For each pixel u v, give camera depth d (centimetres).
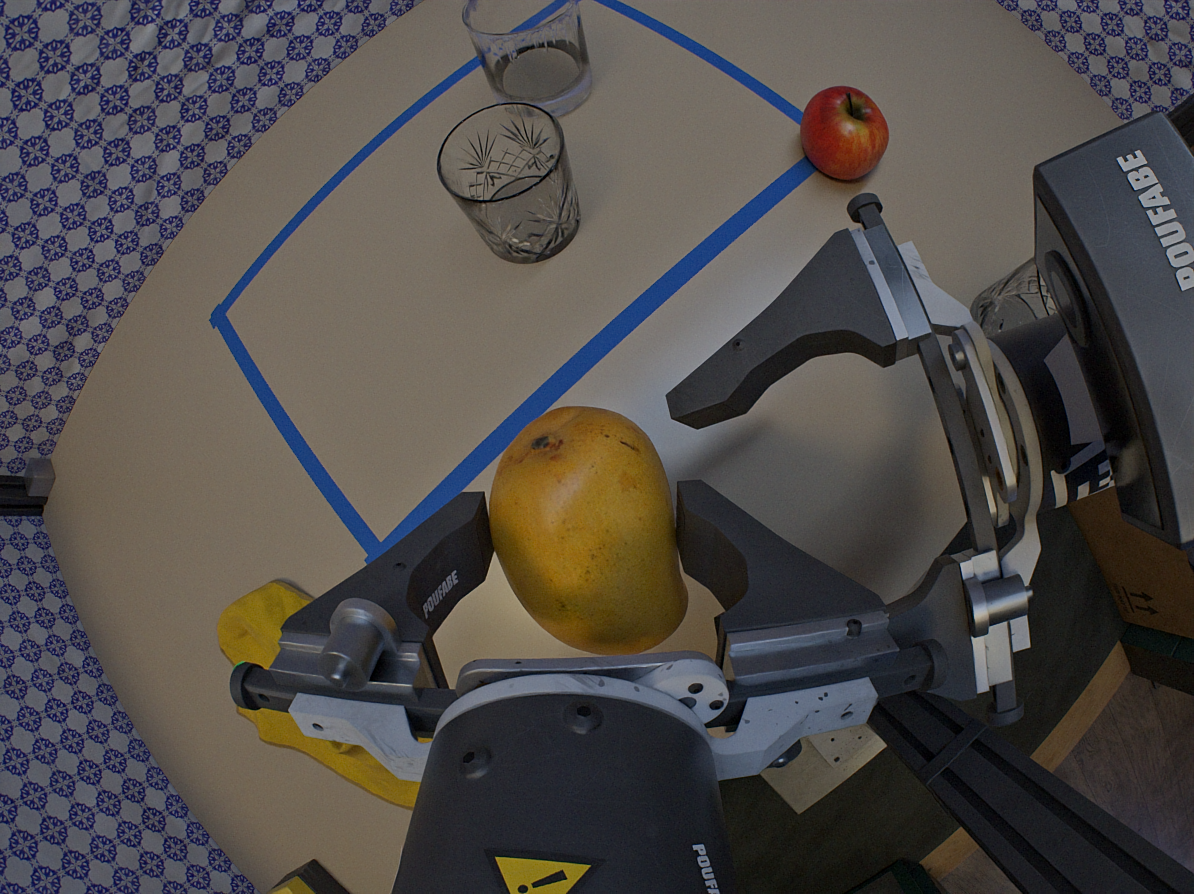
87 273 34.0
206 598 37.1
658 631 19.1
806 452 32.2
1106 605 89.6
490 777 6.2
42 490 40.6
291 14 31.3
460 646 34.0
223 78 31.8
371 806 33.8
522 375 34.9
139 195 33.8
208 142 36.2
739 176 34.2
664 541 17.3
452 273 36.2
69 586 40.5
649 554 16.6
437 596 14.8
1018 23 31.8
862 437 31.8
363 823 33.7
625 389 34.0
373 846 33.5
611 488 15.8
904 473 31.2
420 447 35.4
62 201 26.3
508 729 7.0
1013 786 19.3
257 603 33.4
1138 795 77.2
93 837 23.3
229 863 34.7
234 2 25.9
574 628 16.9
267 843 34.7
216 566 37.1
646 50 36.1
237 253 39.5
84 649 38.1
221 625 34.4
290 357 37.5
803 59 34.4
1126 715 83.5
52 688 30.5
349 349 36.8
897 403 31.6
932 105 32.7
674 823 5.7
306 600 35.1
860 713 9.2
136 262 39.0
